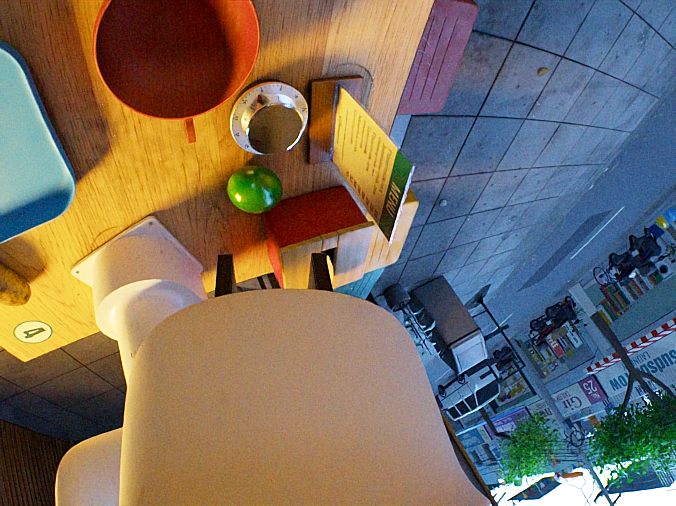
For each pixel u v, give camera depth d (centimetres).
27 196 19.8
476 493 5.7
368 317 7.3
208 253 41.8
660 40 138.6
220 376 5.2
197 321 5.9
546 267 582.9
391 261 106.5
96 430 196.1
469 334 284.4
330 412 5.4
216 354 5.5
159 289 31.8
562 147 208.0
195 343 5.6
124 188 26.8
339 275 48.7
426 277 291.5
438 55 59.7
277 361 5.6
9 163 16.5
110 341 136.9
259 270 51.4
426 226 215.0
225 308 6.1
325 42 25.8
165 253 33.3
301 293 6.9
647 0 106.1
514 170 206.3
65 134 18.7
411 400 6.6
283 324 6.1
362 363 6.3
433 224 217.3
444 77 65.9
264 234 45.2
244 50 20.5
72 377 137.4
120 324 29.3
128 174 25.9
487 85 128.3
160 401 5.0
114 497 21.1
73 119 18.3
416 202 84.8
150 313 30.3
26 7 9.2
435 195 188.1
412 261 249.7
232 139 30.0
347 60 28.7
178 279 33.3
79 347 125.4
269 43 23.3
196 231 37.5
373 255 97.2
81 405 161.3
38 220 21.1
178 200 32.2
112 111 20.2
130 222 30.4
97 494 19.9
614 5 105.7
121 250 29.9
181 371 5.3
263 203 33.4
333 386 5.7
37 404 132.6
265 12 20.6
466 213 226.4
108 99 19.1
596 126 202.7
